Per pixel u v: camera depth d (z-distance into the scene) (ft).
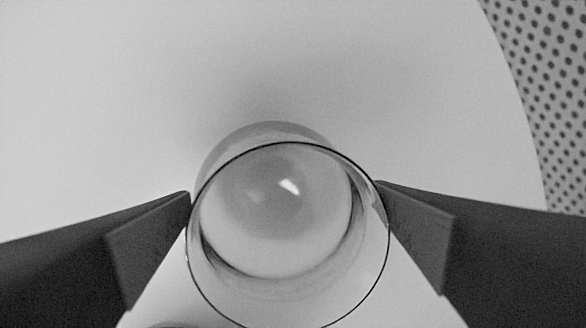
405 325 0.697
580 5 0.350
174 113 0.580
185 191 0.329
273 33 0.588
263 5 0.579
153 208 0.239
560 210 0.678
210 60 0.579
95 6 0.528
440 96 0.647
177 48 0.567
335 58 0.609
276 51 0.593
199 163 0.596
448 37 0.637
